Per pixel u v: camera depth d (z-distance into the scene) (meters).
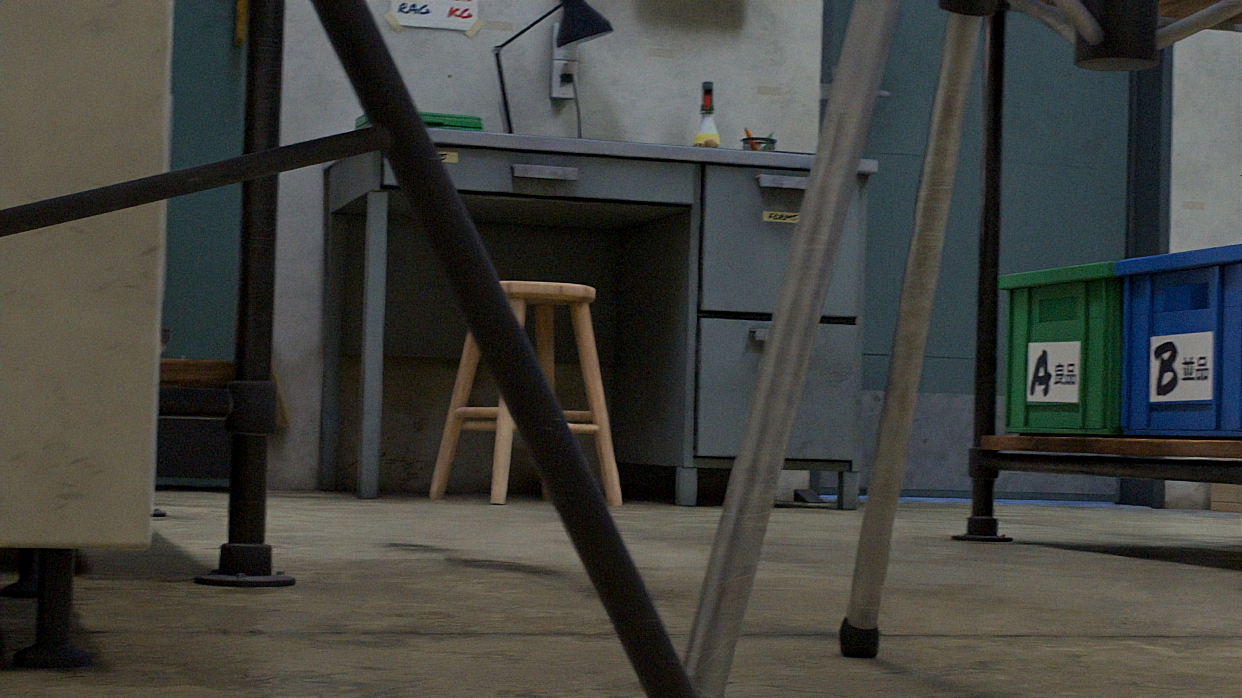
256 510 1.955
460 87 4.986
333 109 4.901
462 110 4.986
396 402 4.924
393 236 4.890
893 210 5.442
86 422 1.240
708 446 4.510
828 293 4.595
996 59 3.345
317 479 4.868
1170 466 2.796
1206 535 3.816
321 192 4.888
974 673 1.389
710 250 4.523
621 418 4.959
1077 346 3.068
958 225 5.491
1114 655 1.540
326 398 4.802
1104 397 2.993
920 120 5.471
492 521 3.465
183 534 2.776
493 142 4.385
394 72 0.683
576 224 4.938
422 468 4.936
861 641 1.465
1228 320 2.713
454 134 4.363
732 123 5.171
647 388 4.778
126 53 1.252
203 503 3.839
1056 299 3.304
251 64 1.970
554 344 4.989
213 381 1.989
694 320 4.528
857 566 1.461
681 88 5.137
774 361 0.962
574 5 4.918
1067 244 5.576
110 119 1.249
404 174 0.687
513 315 0.701
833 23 5.411
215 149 4.463
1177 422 2.819
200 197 4.452
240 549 1.944
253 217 1.962
